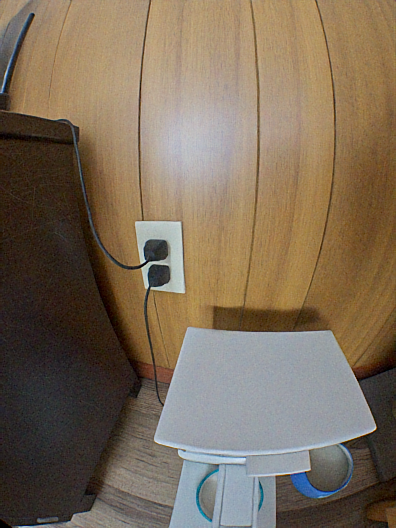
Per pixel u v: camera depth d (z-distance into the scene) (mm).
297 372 130
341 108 130
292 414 93
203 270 244
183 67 139
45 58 118
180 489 138
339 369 122
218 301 262
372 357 286
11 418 59
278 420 90
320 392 105
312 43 97
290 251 215
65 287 178
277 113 151
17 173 98
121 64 138
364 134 136
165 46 125
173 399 113
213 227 218
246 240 218
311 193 182
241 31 106
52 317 153
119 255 255
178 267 242
